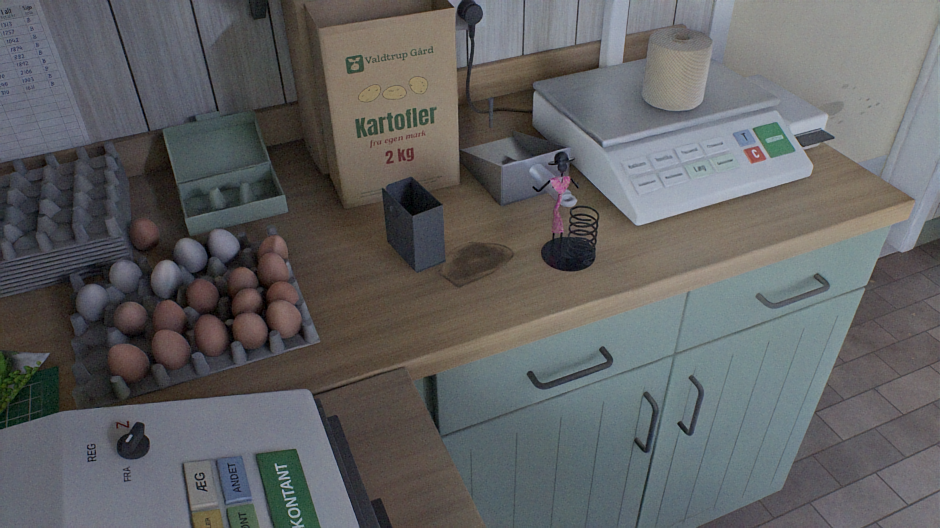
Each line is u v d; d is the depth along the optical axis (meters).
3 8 1.101
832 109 2.210
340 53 1.058
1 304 1.054
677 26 1.597
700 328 1.193
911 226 2.461
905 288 2.383
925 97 2.286
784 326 1.293
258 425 0.688
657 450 1.369
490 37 1.453
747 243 1.121
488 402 1.088
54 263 1.063
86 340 0.981
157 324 0.955
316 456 0.675
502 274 1.079
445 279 1.073
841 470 1.860
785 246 1.129
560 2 1.469
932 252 2.521
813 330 1.341
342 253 1.126
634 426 1.288
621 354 1.149
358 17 1.147
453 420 1.080
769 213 1.179
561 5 1.474
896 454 1.892
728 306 1.188
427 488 0.804
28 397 0.913
